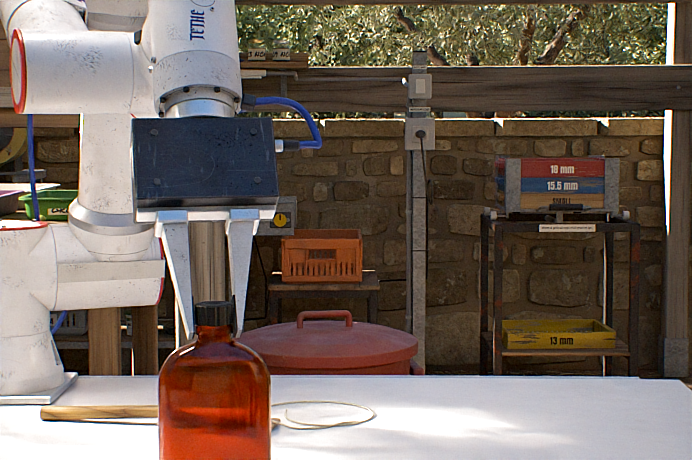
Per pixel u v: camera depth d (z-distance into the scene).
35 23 1.299
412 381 1.840
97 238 1.742
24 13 1.329
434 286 5.582
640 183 5.569
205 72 1.171
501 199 5.005
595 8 13.620
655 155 5.558
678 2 5.330
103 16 1.631
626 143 5.533
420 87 4.921
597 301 5.616
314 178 5.551
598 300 5.602
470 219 5.554
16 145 5.033
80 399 1.736
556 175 4.925
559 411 1.663
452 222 5.556
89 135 1.711
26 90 1.240
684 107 5.367
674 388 1.802
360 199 5.562
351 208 5.544
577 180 4.926
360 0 5.310
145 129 1.153
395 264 5.571
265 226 4.981
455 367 5.634
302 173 5.523
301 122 5.496
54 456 1.457
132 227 1.747
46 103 1.256
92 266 1.746
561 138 5.545
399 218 5.573
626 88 5.357
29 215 2.856
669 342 5.477
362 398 1.734
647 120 5.515
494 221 4.926
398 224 5.575
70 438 1.534
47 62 1.241
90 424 1.600
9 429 1.580
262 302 5.579
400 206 5.548
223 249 2.648
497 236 4.822
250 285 5.572
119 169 1.719
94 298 1.771
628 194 5.556
